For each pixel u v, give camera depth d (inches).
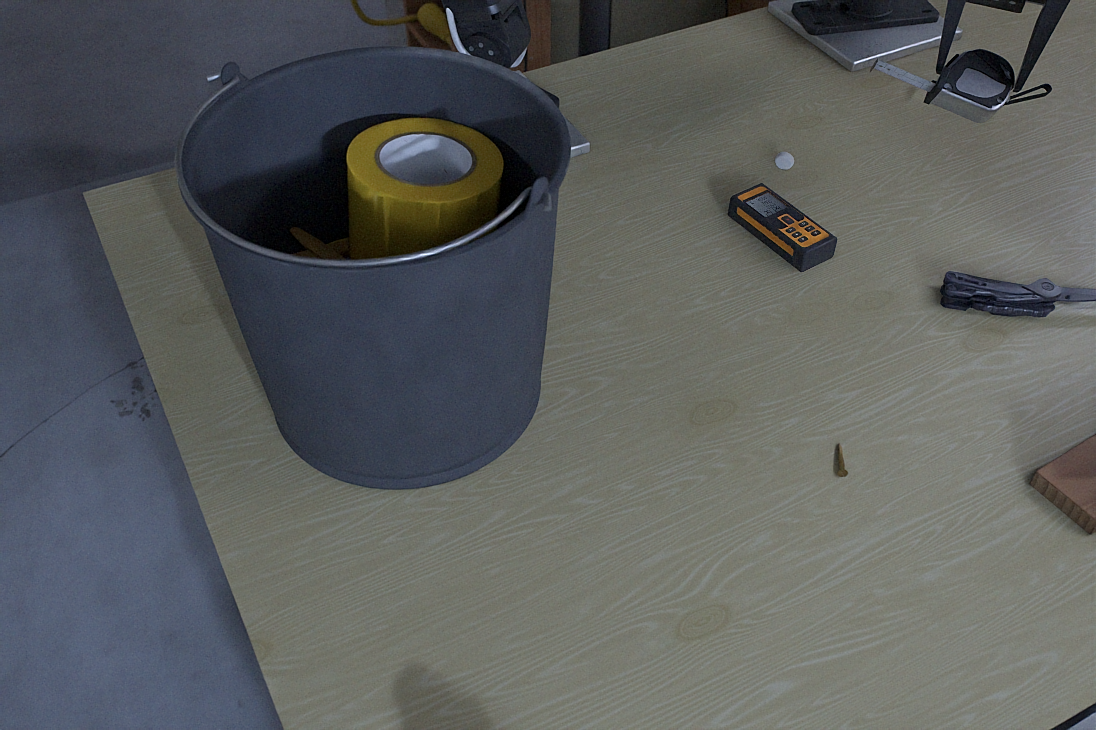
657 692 31.46
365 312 30.02
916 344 41.55
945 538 35.25
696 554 34.82
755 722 30.81
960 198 48.02
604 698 31.33
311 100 36.69
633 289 43.79
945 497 36.41
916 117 52.56
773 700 31.28
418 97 37.46
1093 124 52.13
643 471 37.20
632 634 32.79
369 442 34.60
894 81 54.87
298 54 119.92
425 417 33.83
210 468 37.31
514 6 46.75
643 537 35.28
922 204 47.72
